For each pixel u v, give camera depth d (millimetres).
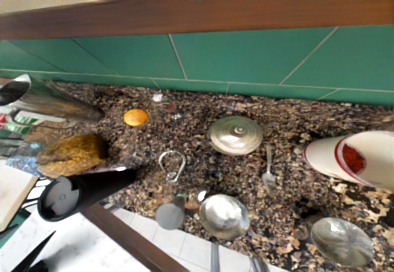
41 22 155
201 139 291
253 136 183
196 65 188
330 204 209
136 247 256
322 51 128
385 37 105
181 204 206
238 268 838
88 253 250
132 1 110
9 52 262
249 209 227
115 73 264
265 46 134
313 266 188
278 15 100
